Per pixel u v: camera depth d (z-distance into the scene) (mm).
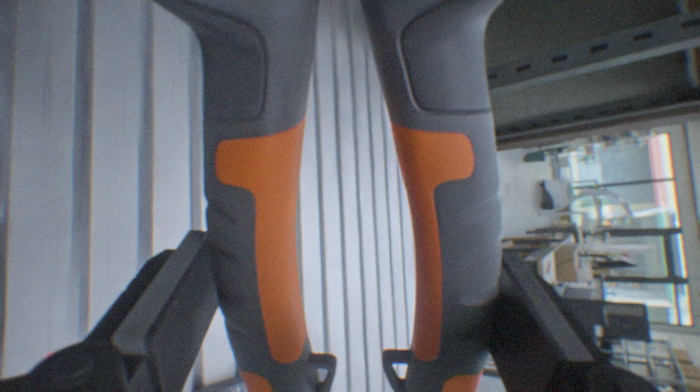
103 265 236
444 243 74
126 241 249
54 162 220
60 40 229
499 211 75
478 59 62
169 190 277
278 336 88
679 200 8184
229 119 65
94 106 241
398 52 59
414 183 70
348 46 500
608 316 2083
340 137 465
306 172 406
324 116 442
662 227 8372
